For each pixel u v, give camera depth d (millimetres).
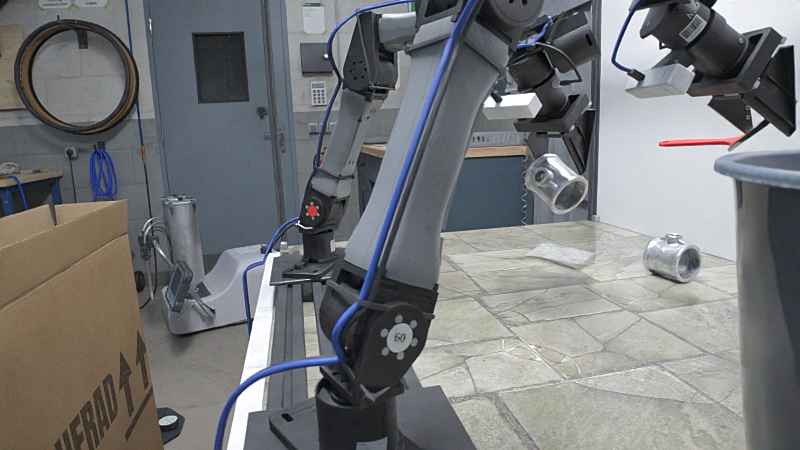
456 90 342
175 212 2479
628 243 1187
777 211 240
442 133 341
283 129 3473
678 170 1131
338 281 363
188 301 2558
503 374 587
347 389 336
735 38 512
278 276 872
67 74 3111
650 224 1242
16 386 785
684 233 1128
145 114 3261
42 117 2913
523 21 345
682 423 470
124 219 1363
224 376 2118
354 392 322
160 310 2964
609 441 451
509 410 511
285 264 951
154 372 2168
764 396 272
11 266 795
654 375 565
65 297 990
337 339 316
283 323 670
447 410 437
